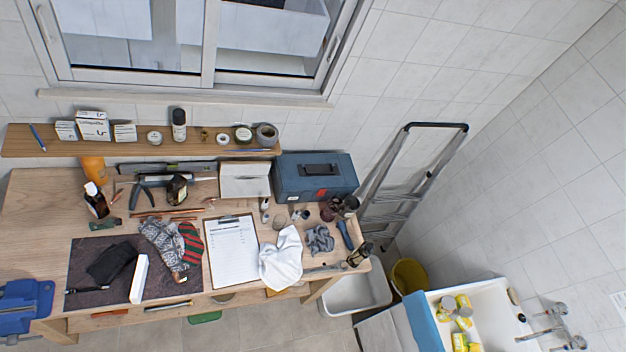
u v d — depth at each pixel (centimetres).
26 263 124.4
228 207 160.6
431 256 244.5
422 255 253.6
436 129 189.8
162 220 147.1
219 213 157.6
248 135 146.5
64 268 127.2
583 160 150.7
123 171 151.7
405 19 121.6
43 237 130.6
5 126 122.2
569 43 152.3
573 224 155.3
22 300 108.1
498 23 132.8
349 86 144.8
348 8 117.0
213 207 158.3
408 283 262.7
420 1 116.5
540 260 170.1
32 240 128.9
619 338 139.3
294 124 158.4
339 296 244.6
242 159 173.1
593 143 146.8
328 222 172.5
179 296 134.0
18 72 105.7
